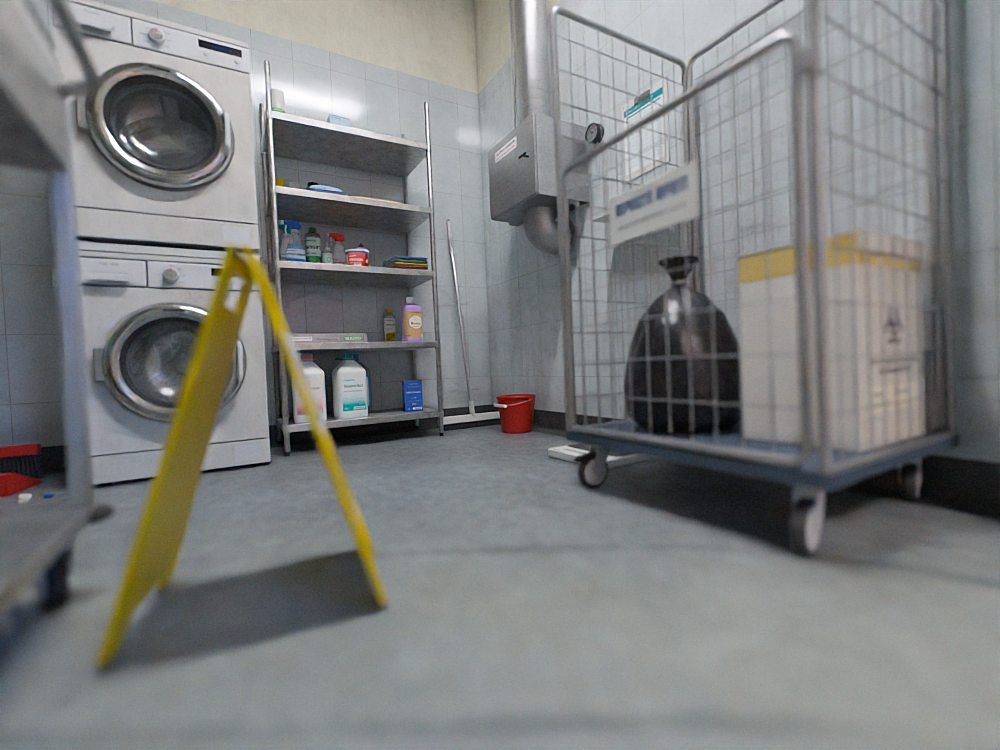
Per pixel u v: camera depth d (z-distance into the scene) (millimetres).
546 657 602
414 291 2872
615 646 618
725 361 1217
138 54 1694
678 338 1213
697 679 549
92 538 1130
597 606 720
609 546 947
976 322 1090
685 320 1245
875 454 892
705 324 1240
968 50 1079
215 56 1811
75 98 1605
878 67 1227
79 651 660
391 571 875
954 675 537
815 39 779
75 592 845
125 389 1651
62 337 801
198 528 1169
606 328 2157
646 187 1090
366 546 772
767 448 1029
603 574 825
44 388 2020
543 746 463
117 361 1643
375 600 768
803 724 476
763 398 1122
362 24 2719
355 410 2308
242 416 1875
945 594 711
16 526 720
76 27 660
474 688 550
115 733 505
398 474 1661
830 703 503
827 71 1289
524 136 2115
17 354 1978
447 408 2982
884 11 1210
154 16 2220
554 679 560
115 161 1632
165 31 1731
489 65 2960
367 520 1174
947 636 609
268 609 754
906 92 1180
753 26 1505
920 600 697
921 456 987
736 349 1239
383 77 2779
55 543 654
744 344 1157
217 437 1831
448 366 2986
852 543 910
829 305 989
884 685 526
